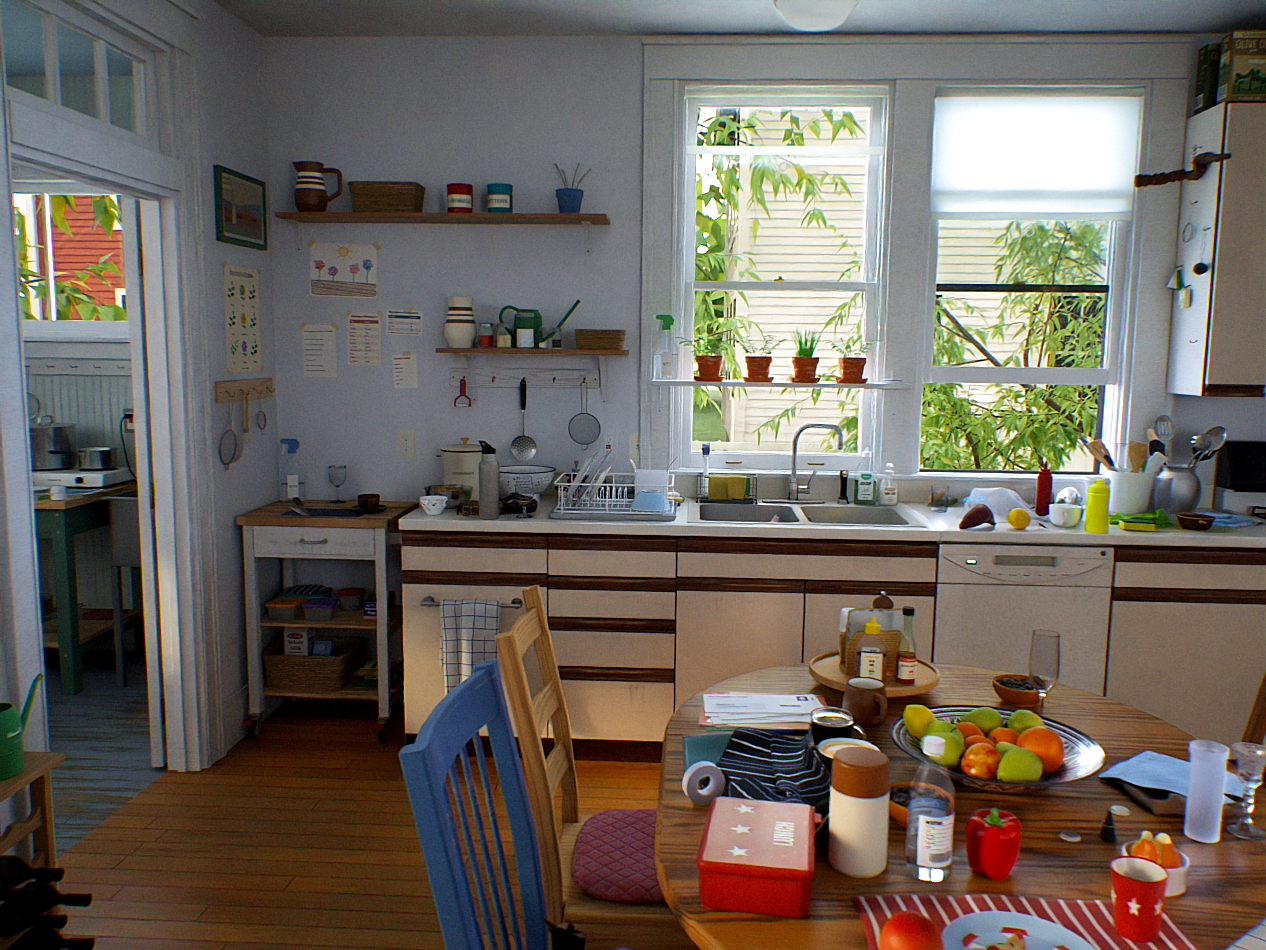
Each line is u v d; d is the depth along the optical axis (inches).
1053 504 145.29
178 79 133.71
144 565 140.98
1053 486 162.89
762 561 141.70
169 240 135.31
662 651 144.07
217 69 145.90
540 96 160.24
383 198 156.38
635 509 146.04
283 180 163.99
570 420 166.40
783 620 142.59
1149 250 157.63
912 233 159.18
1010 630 141.24
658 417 164.87
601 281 163.33
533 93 160.23
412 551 144.16
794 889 55.69
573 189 154.99
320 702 172.55
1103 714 87.99
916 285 160.14
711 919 55.87
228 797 136.34
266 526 152.44
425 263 164.45
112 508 174.00
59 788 138.46
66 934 104.61
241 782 141.01
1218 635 139.65
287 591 162.64
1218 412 160.82
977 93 156.28
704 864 56.34
